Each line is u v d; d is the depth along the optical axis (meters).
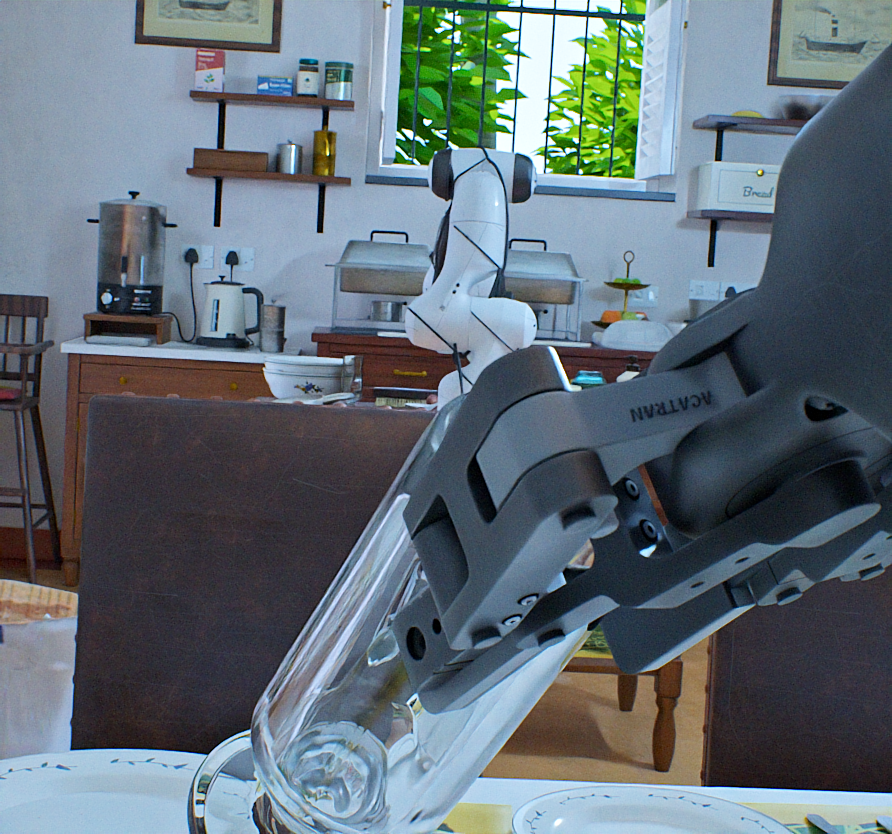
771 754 1.675
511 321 3.180
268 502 1.577
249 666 1.573
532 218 5.855
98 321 5.688
